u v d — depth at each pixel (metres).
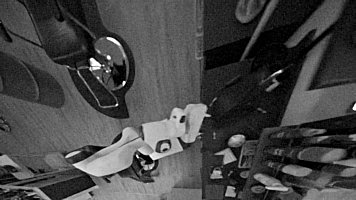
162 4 0.853
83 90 1.378
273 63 0.389
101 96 1.365
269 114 0.499
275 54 0.370
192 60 0.990
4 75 1.034
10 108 1.868
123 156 0.393
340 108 0.273
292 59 0.388
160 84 1.151
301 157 0.286
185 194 1.713
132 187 2.288
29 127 2.021
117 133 1.626
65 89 1.437
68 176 2.239
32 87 1.219
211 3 0.371
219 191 0.823
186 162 1.617
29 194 1.581
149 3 0.866
